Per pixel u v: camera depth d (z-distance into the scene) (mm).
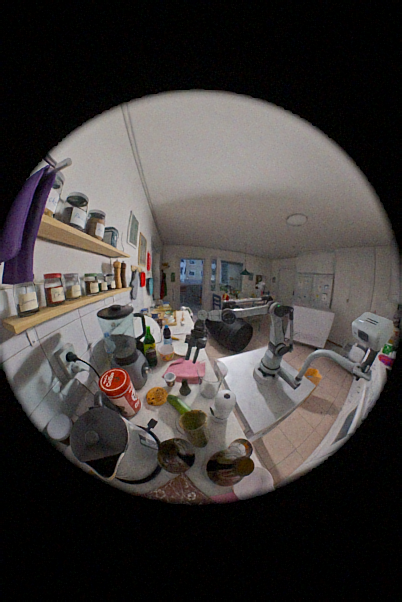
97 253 407
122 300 732
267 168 472
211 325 2087
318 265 1861
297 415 481
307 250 2101
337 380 577
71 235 171
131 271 917
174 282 3508
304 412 472
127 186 499
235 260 3874
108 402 154
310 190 477
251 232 1990
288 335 1884
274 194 776
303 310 1633
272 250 2936
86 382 244
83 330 312
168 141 315
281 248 2561
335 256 1370
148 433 146
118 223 553
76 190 152
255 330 2676
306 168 280
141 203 873
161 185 828
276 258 3850
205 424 165
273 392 320
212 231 2200
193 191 968
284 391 306
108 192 340
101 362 388
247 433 202
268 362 386
